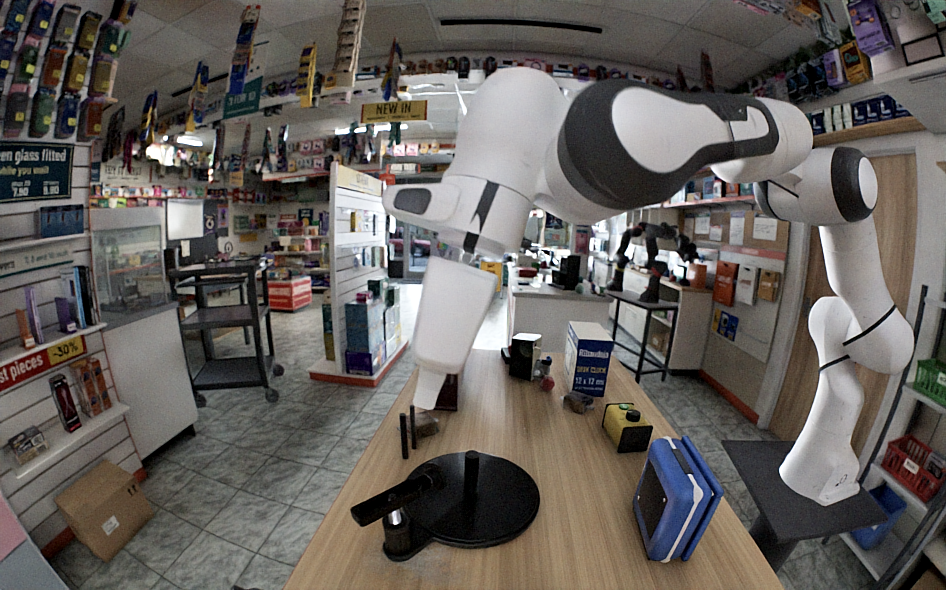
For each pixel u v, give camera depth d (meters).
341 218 2.560
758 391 2.148
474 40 2.264
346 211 2.629
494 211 0.274
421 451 0.565
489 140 0.269
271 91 2.535
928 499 0.418
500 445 0.594
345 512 0.407
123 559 0.736
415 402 0.277
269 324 2.698
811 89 1.227
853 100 0.983
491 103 0.267
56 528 0.578
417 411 0.699
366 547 0.353
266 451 1.770
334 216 2.434
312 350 3.488
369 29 2.021
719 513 0.384
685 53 1.932
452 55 2.466
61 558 0.522
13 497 0.397
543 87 0.270
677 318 3.009
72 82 0.533
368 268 3.241
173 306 1.595
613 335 3.817
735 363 2.510
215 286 2.910
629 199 0.215
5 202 0.438
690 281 3.055
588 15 1.746
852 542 0.733
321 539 0.353
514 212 0.282
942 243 0.586
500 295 6.605
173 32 1.344
